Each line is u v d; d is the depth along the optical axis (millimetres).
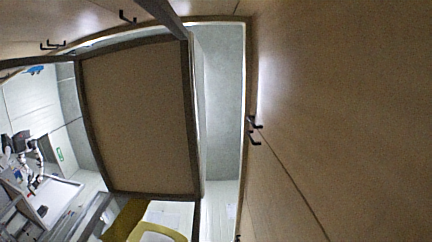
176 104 683
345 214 140
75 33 444
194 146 714
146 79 641
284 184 342
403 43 62
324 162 202
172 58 617
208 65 2201
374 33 93
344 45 144
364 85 123
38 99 1738
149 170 795
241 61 2178
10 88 1065
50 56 382
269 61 423
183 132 727
